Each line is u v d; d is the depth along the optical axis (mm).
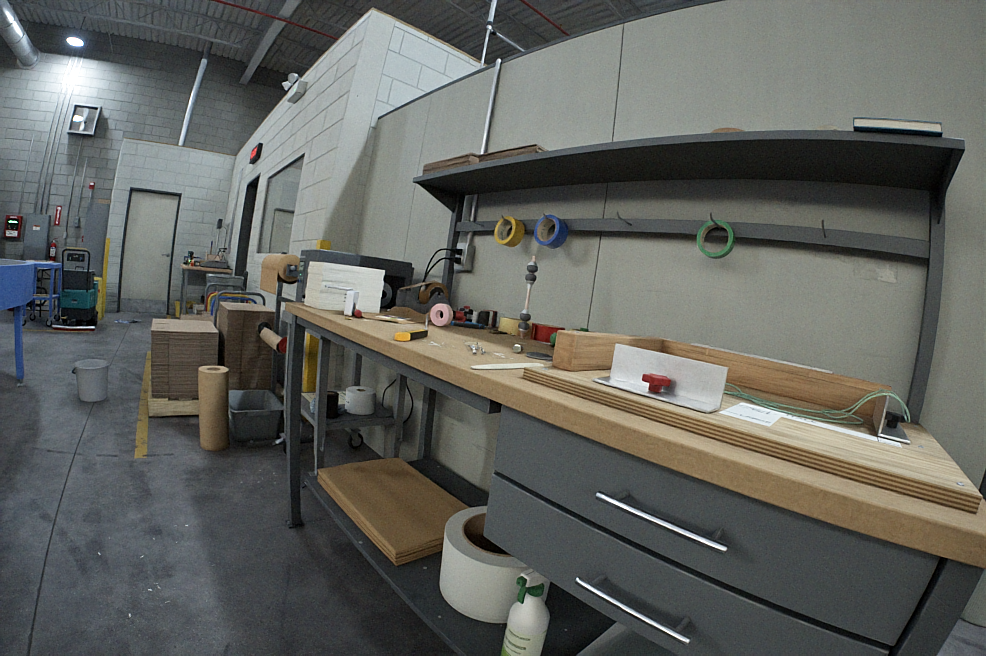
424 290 1651
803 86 873
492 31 2937
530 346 1106
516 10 5392
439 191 1742
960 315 634
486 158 1379
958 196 618
